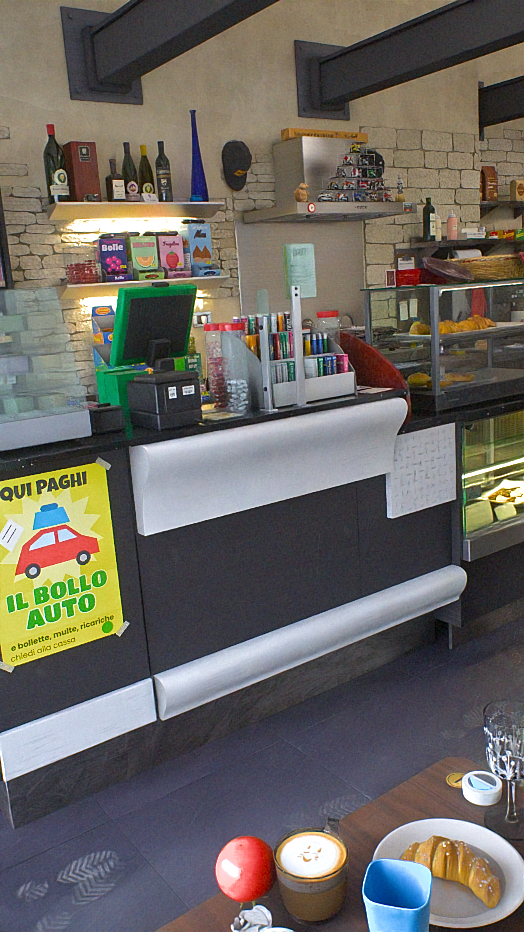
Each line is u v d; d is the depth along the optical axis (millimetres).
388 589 2799
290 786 2313
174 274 4116
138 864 2040
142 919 1860
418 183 5258
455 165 5429
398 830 959
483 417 2881
